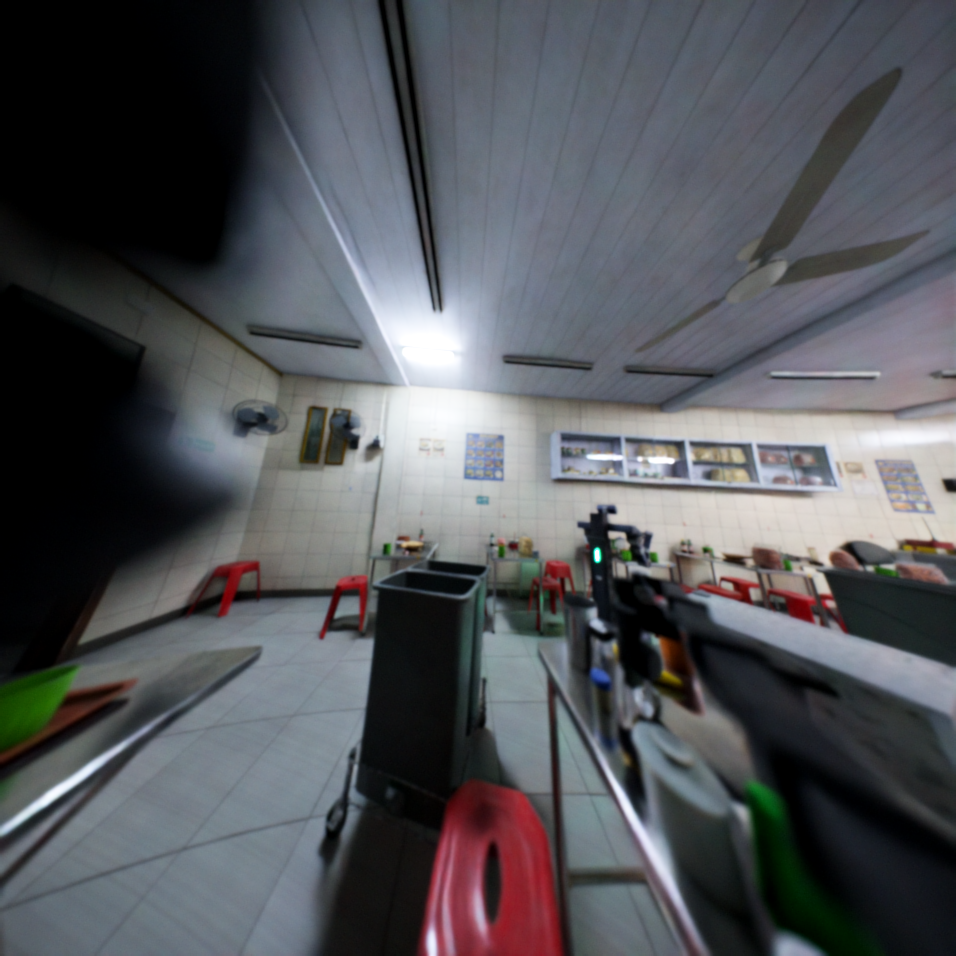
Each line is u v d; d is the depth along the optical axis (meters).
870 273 1.882
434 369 2.968
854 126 1.109
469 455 3.277
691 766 0.371
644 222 1.488
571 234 1.535
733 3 1.002
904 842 0.116
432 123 1.178
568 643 0.711
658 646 0.828
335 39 1.051
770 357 2.481
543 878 0.517
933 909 0.101
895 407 3.842
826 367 2.866
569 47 1.031
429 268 1.723
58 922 0.820
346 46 1.058
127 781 1.091
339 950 0.710
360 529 2.971
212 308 2.300
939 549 3.332
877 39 1.105
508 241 1.575
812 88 1.163
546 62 1.053
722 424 3.718
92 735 0.525
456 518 3.098
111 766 0.491
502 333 2.331
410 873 0.801
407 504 3.079
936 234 1.709
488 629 2.142
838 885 0.123
